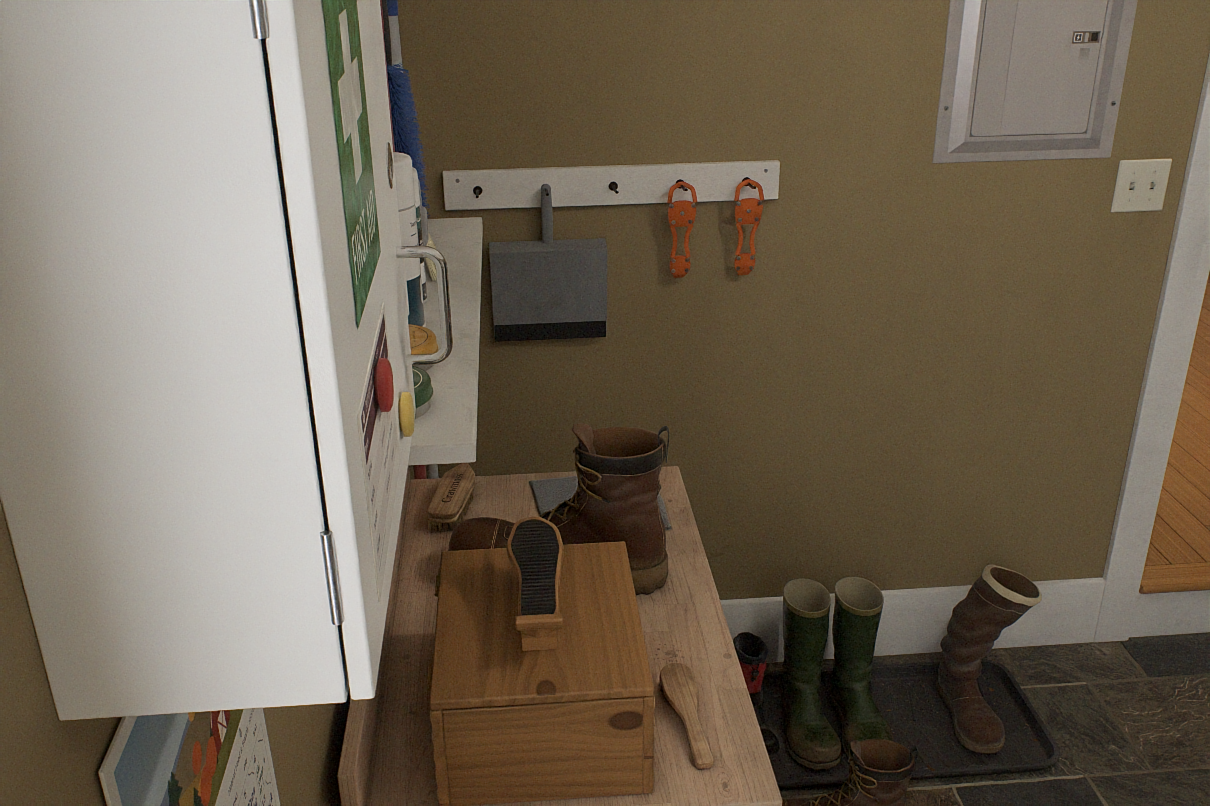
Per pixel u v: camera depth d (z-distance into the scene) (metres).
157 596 0.539
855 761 2.274
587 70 2.298
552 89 2.308
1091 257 2.559
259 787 0.936
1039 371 2.668
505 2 2.231
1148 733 2.681
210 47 0.440
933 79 2.363
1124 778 2.552
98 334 0.483
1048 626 2.962
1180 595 2.968
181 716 0.742
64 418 0.498
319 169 0.480
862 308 2.564
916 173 2.444
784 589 2.652
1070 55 2.350
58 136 0.449
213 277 0.477
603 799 1.287
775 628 2.892
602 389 2.594
